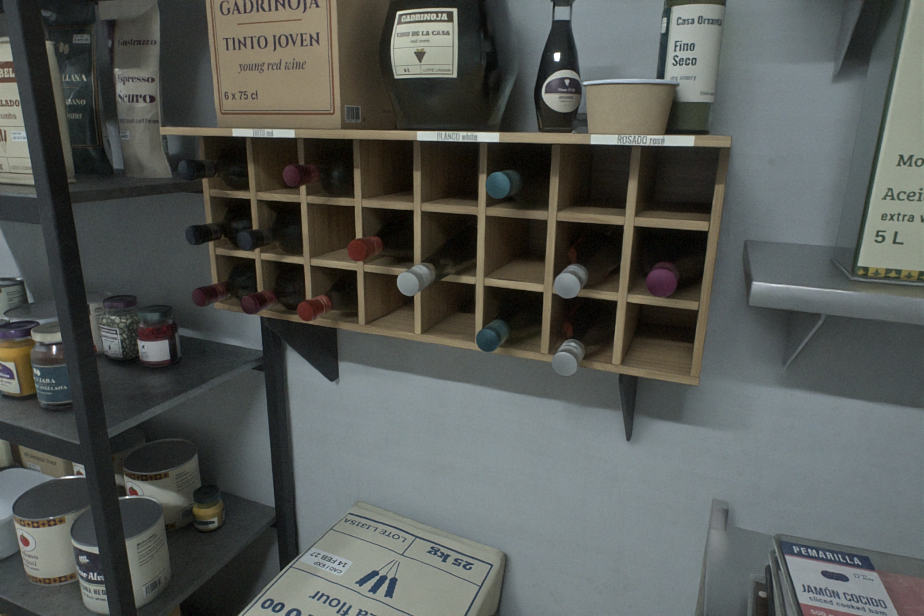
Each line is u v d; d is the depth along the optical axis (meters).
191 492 1.389
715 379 1.000
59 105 0.953
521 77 1.002
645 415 1.063
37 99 0.798
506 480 1.209
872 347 0.899
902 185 0.636
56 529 1.173
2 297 1.395
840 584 0.713
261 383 1.407
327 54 0.876
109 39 1.117
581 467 1.137
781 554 0.763
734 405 0.999
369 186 0.933
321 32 0.871
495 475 1.216
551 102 0.794
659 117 0.716
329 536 1.212
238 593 1.633
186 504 1.380
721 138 0.639
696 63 0.743
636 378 1.026
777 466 0.996
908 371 0.889
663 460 1.070
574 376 1.097
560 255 0.853
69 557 1.197
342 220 1.054
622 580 1.162
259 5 0.902
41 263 1.614
